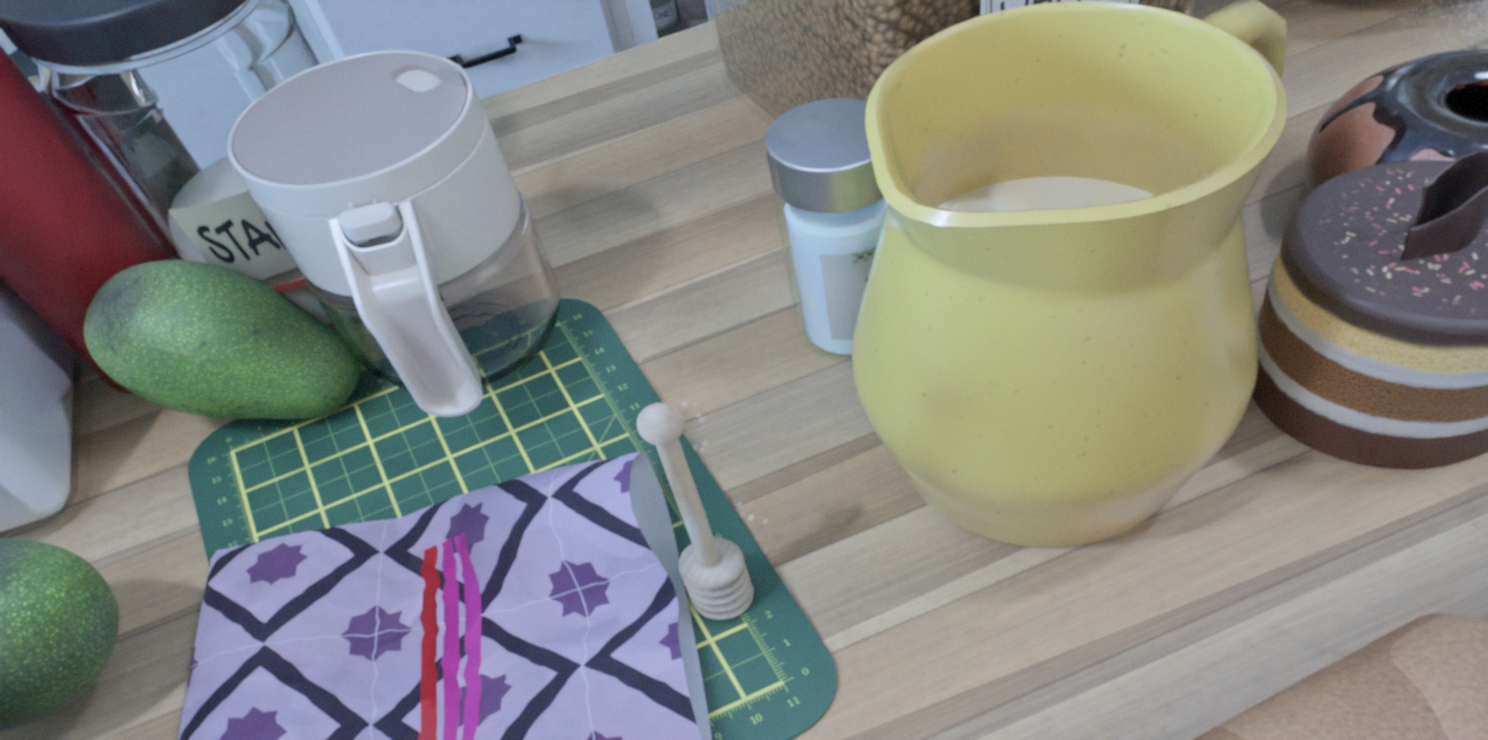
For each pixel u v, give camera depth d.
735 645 0.379
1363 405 0.372
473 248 0.412
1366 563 0.369
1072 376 0.310
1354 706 0.286
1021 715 0.352
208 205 0.449
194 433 0.488
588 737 0.352
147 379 0.439
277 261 0.478
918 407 0.342
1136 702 0.350
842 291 0.424
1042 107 0.345
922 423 0.344
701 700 0.366
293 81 0.419
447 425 0.466
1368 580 0.365
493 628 0.395
